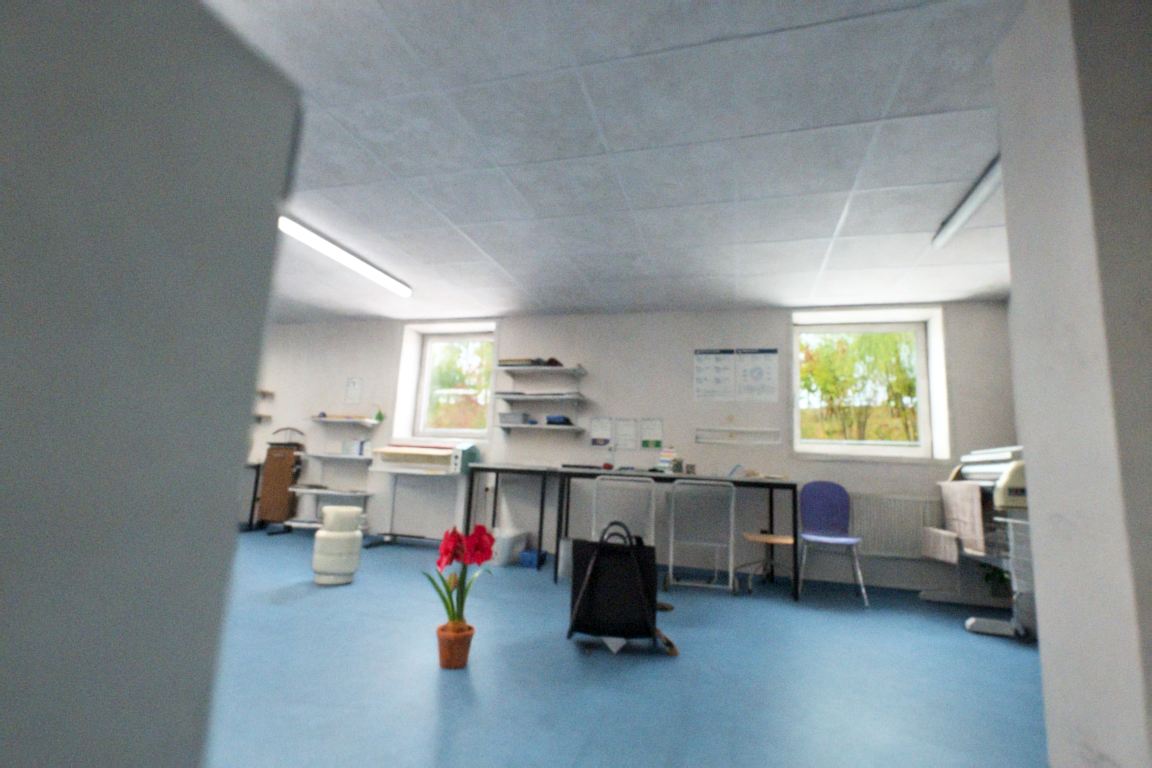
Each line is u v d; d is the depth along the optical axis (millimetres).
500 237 3741
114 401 423
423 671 2227
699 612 3440
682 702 2057
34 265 375
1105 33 1475
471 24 1946
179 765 473
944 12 1795
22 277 368
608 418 5210
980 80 2083
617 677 2274
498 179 2987
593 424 5244
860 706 2108
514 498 5348
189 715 482
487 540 2394
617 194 3080
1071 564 1491
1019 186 1775
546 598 3597
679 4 1818
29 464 372
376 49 2088
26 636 371
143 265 443
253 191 543
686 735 1796
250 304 541
